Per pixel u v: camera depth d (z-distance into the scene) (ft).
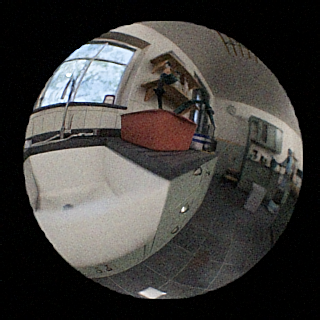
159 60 1.815
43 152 0.547
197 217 3.717
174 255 1.821
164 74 1.337
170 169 0.767
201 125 7.549
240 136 7.191
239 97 5.379
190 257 1.699
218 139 8.815
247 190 5.679
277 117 2.945
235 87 4.270
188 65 3.322
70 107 1.023
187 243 2.327
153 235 0.884
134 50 1.612
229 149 8.202
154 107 2.911
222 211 4.051
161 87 1.430
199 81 4.702
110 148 1.537
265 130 4.886
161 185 0.704
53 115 0.693
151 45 1.421
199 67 3.809
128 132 1.501
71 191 1.083
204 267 1.150
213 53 1.824
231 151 7.929
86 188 1.367
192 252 1.906
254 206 3.413
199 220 3.519
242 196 5.486
